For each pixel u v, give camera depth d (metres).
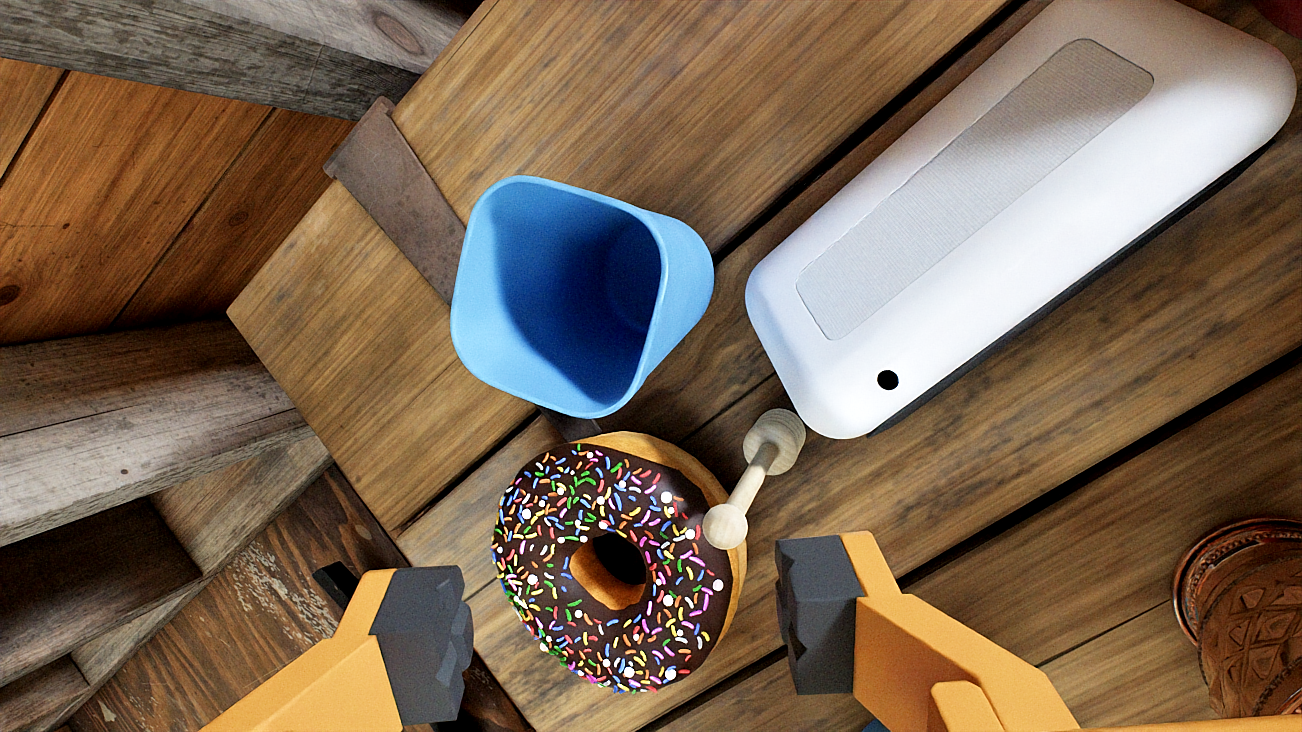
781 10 0.282
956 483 0.293
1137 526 0.275
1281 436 0.256
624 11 0.300
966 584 0.299
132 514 1.101
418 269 0.351
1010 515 0.298
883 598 0.106
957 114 0.235
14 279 0.579
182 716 1.271
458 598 0.123
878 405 0.226
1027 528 0.287
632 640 0.298
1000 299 0.208
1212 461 0.264
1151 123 0.190
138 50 0.288
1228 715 0.204
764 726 0.339
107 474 0.630
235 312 0.395
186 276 0.725
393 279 0.359
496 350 0.251
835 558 0.115
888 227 0.235
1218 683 0.217
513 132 0.325
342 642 0.108
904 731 0.106
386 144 0.345
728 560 0.294
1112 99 0.200
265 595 1.155
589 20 0.306
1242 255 0.250
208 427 0.730
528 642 0.373
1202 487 0.266
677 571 0.288
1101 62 0.207
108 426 0.656
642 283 0.316
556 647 0.312
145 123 0.534
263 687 0.101
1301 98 0.237
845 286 0.238
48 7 0.252
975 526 0.294
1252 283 0.250
